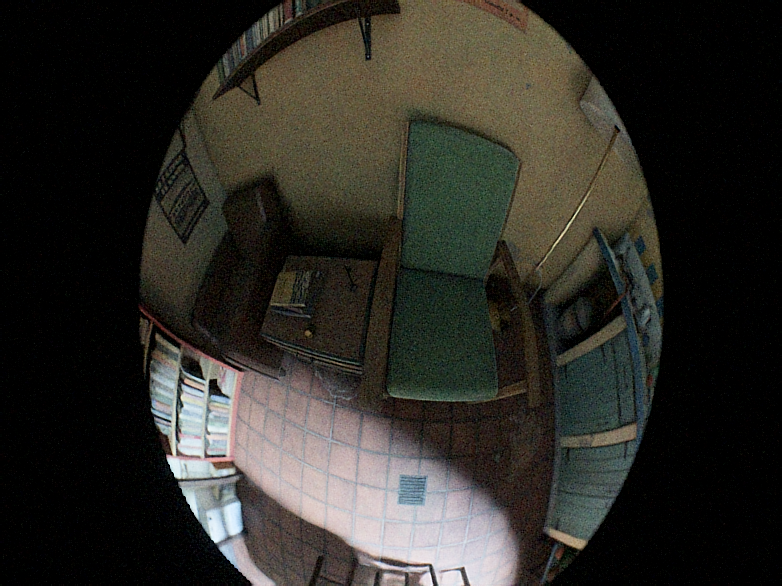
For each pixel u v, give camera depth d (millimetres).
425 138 476
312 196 824
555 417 820
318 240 1121
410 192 616
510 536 460
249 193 566
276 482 605
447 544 524
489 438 834
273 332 610
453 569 406
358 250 1186
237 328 486
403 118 506
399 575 404
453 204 604
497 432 846
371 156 654
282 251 793
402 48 270
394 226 686
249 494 473
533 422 842
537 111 301
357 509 636
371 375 420
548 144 381
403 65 327
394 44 257
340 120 505
